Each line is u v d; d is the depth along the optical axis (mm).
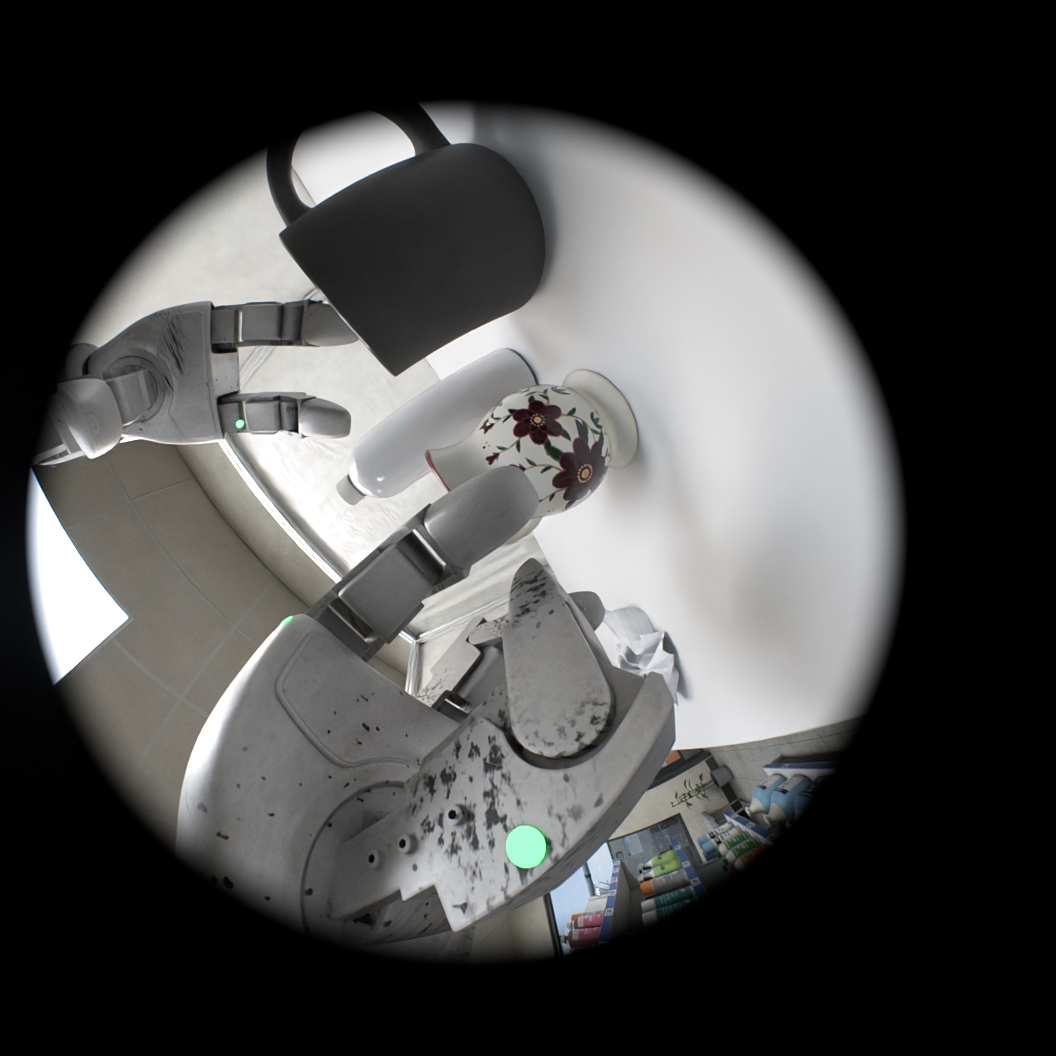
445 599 1032
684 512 79
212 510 1115
